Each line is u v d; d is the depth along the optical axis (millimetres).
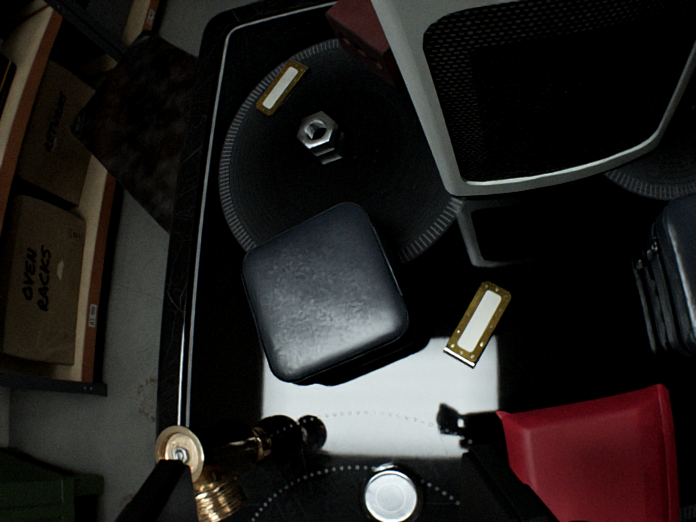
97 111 1394
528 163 310
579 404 294
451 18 183
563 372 308
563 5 172
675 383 279
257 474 354
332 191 401
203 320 406
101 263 1570
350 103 420
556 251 332
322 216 340
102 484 1414
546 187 346
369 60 401
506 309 333
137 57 1403
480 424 316
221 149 451
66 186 1570
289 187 415
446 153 295
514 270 338
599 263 319
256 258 347
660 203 314
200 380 392
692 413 268
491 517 91
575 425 282
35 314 1323
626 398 282
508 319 330
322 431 349
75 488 1297
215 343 397
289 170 420
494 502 90
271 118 442
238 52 482
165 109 1285
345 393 352
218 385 386
